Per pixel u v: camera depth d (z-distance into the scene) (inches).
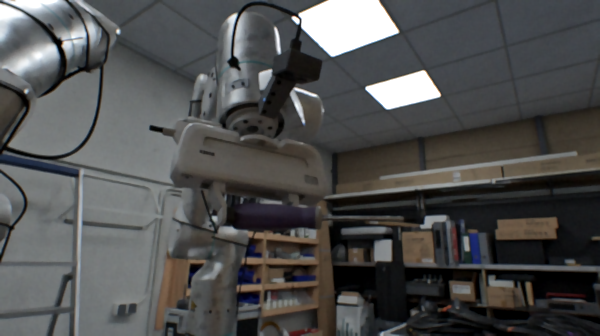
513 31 98.26
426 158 178.57
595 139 140.48
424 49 107.38
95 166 95.49
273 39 21.05
